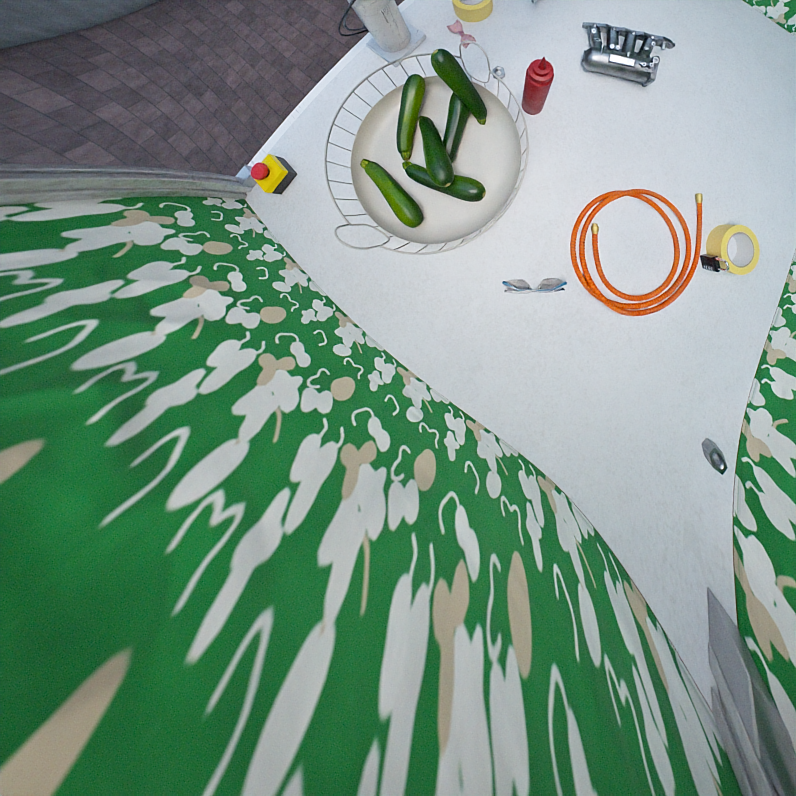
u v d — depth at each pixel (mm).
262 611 199
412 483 280
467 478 322
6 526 188
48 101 1315
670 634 370
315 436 261
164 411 226
